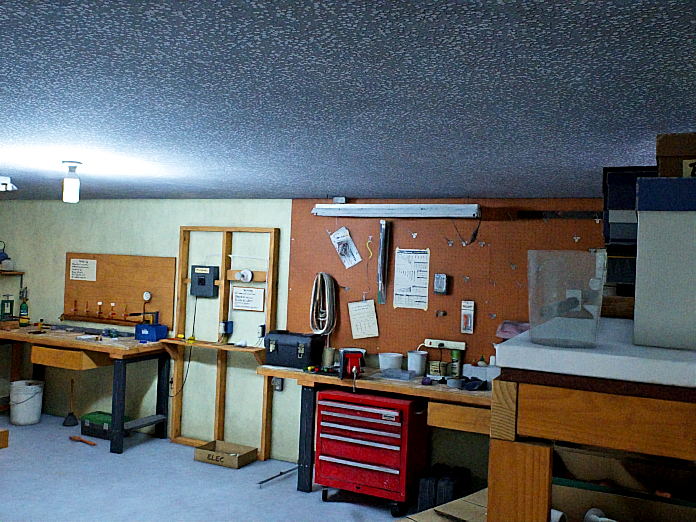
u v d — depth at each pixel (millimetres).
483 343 4553
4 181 4512
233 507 4210
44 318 6438
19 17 1373
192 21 1352
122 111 2251
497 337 4490
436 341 4641
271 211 5328
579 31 1314
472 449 4570
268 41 1457
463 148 2675
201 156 3201
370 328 4882
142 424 5401
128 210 5995
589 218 4233
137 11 1309
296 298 5180
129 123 2456
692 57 1441
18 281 6611
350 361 4335
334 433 4343
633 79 1623
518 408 949
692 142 1066
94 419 5646
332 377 4432
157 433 5758
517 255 4441
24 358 6549
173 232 5763
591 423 905
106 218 6111
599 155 2701
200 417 5591
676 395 861
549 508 943
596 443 902
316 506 4288
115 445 5228
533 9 1213
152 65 1682
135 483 4569
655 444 870
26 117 2427
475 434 4563
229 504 4258
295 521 4028
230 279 5416
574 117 2052
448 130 2332
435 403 4130
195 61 1631
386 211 4486
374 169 3391
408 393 4195
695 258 998
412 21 1299
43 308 6447
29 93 2047
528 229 4437
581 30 1308
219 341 5408
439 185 3952
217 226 5558
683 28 1274
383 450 4190
